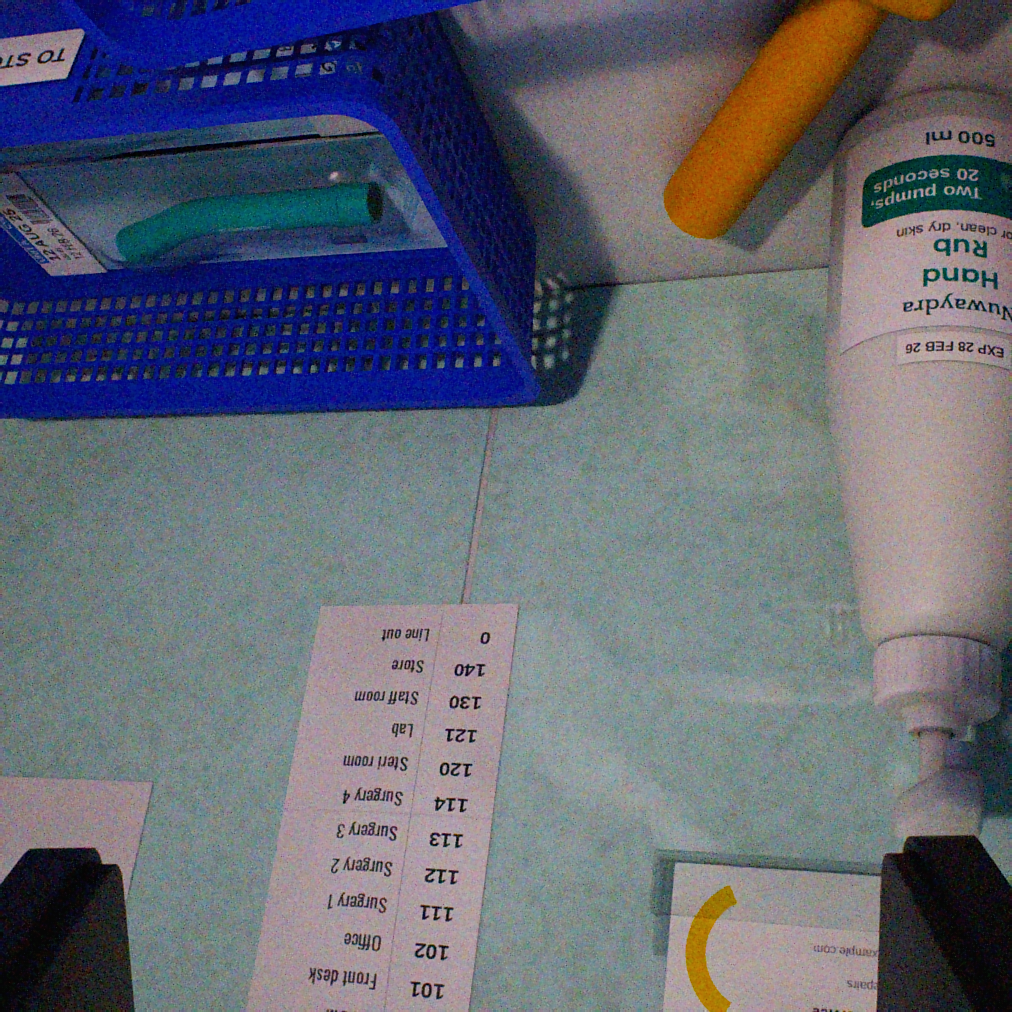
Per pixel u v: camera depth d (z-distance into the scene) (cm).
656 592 51.7
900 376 41.8
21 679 60.2
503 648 52.8
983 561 39.8
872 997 42.9
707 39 45.0
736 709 48.8
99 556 61.7
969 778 35.6
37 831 56.5
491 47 46.7
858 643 48.3
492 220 49.6
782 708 48.2
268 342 58.7
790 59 42.1
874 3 39.0
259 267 60.1
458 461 57.3
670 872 47.1
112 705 58.0
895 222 43.9
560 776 49.9
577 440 55.7
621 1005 45.8
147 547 60.9
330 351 57.4
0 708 59.9
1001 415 41.0
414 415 59.0
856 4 39.6
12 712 59.6
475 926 48.6
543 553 54.1
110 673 58.7
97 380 66.4
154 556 60.6
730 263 56.1
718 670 49.6
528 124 50.0
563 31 45.6
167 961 52.1
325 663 55.2
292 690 55.3
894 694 39.7
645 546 52.7
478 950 48.2
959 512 40.1
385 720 53.0
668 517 52.9
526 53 46.7
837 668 48.2
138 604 59.8
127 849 54.7
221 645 57.4
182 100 41.8
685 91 47.4
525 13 45.1
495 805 50.3
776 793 47.0
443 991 48.0
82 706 58.5
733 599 50.6
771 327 54.9
